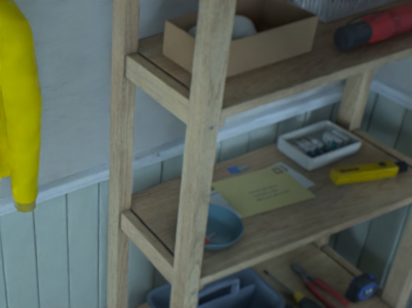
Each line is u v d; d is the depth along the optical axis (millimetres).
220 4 1035
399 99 1784
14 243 1628
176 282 1412
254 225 1506
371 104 1883
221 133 1686
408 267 1723
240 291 1733
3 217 1569
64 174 1577
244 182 1622
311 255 1972
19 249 1645
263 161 1686
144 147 1638
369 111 1896
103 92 1497
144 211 1568
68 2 1341
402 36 1309
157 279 1933
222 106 1164
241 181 1625
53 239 1677
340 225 1492
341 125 1779
